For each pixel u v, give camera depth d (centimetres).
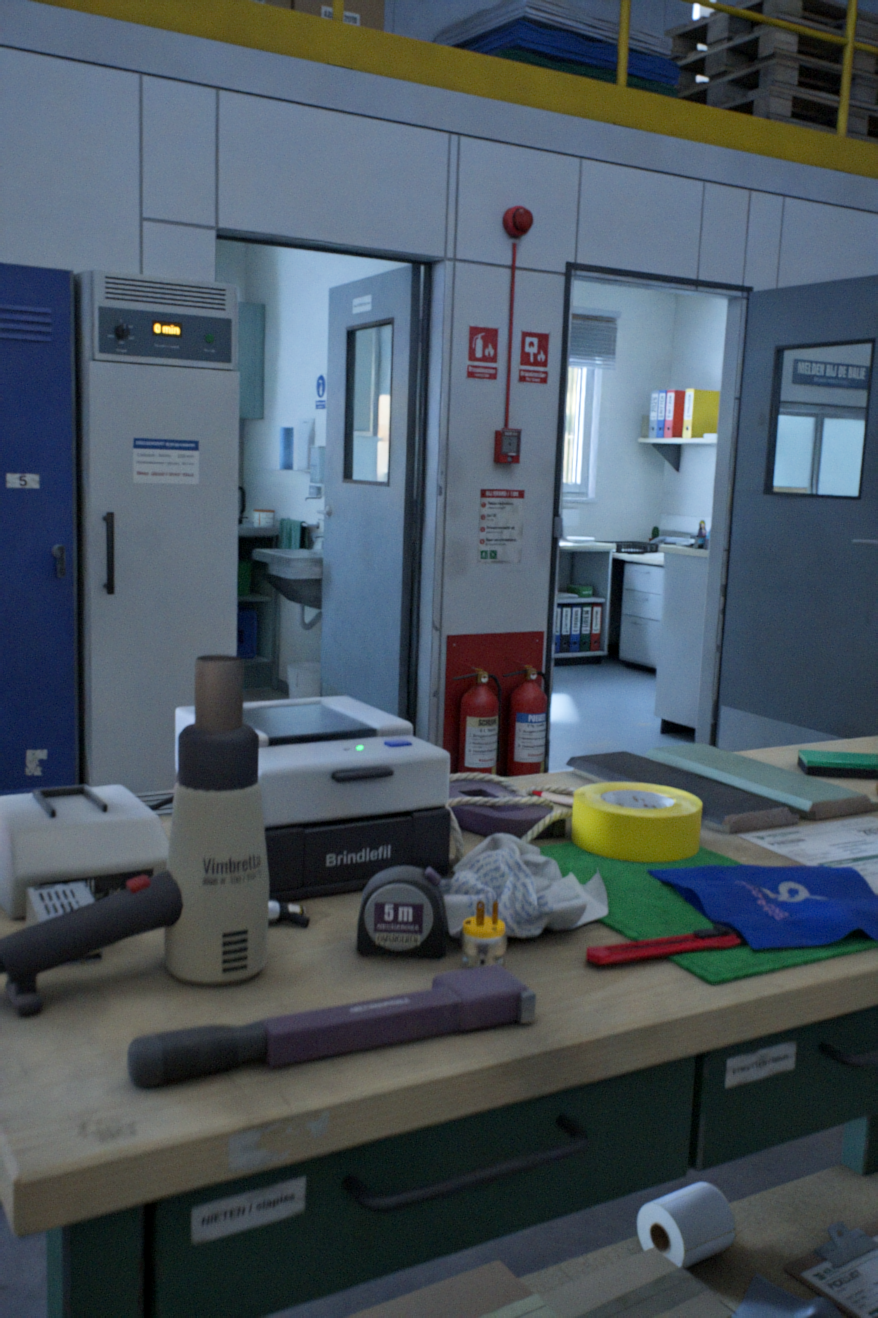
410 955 102.5
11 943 89.9
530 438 500.7
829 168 560.6
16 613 362.0
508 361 488.5
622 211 505.9
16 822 112.2
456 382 479.8
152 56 405.1
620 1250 178.9
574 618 813.0
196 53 411.9
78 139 397.7
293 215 437.0
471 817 137.4
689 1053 95.6
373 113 446.0
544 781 161.4
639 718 656.0
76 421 371.0
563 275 497.1
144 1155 73.9
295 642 671.4
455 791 144.7
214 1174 76.5
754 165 536.2
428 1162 89.6
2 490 354.8
